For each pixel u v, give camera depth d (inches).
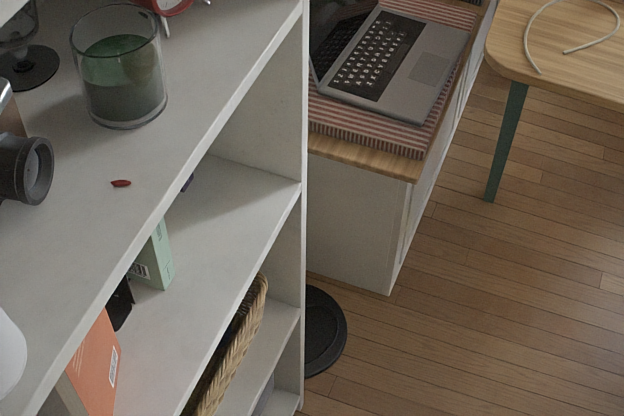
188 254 39.61
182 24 32.15
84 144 27.68
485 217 79.67
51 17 32.64
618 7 54.79
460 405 66.15
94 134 28.00
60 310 23.20
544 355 69.23
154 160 27.18
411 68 64.41
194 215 41.23
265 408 62.66
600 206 80.64
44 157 25.58
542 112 89.79
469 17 70.22
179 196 42.06
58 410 33.88
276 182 42.74
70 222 25.39
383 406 66.17
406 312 72.31
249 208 41.56
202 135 27.96
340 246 70.35
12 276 23.96
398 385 67.47
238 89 29.60
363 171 61.78
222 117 28.92
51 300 23.42
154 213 25.78
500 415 65.46
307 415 65.63
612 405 65.75
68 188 26.34
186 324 36.98
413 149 59.59
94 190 26.28
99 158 27.24
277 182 42.74
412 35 67.26
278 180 42.83
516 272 75.20
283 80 37.59
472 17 70.23
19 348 21.69
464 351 69.62
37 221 25.40
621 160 85.03
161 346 36.18
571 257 76.34
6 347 20.82
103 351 32.53
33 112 28.77
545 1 54.84
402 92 62.49
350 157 60.61
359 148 61.23
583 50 51.29
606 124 88.74
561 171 83.81
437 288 74.03
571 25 53.07
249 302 50.90
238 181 42.77
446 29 67.94
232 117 41.02
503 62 50.21
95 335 31.27
